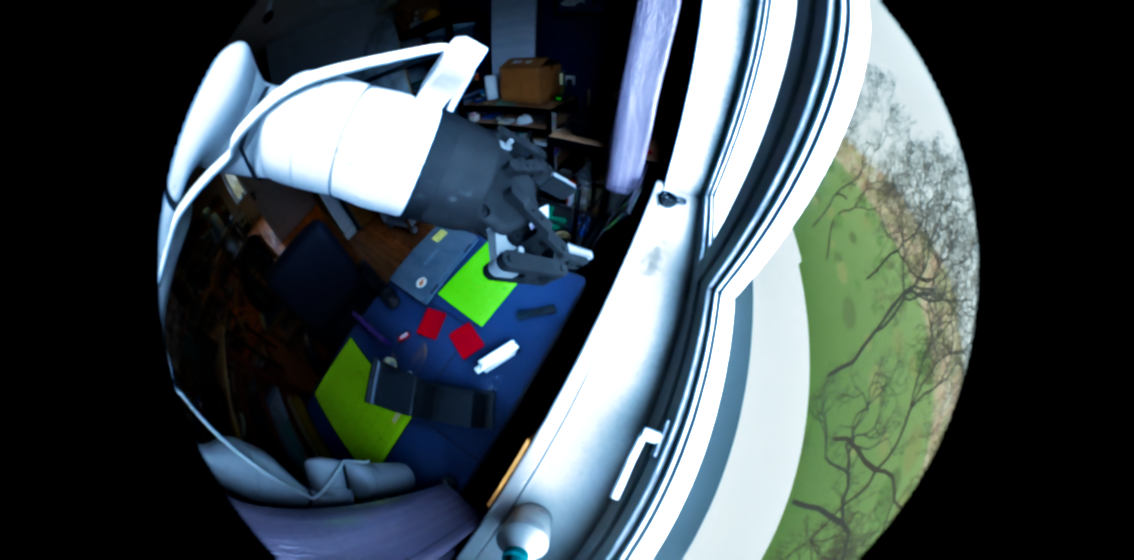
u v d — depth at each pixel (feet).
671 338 1.648
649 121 2.221
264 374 1.419
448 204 0.416
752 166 1.045
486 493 2.658
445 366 2.027
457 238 2.920
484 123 5.726
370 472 0.890
